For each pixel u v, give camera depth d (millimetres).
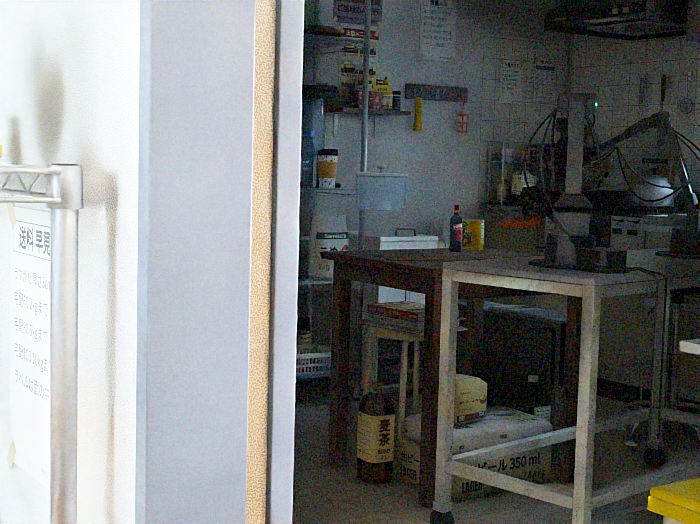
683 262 3157
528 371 3831
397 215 5239
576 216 2924
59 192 988
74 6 1105
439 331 3209
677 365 4123
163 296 955
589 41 5606
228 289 989
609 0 4803
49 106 1177
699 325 4423
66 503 1019
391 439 3480
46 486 1211
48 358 1194
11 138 1293
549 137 5706
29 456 1259
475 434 3361
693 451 3972
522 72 5568
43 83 1191
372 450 3455
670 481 2944
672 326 4131
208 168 967
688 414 3646
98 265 1069
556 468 3717
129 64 991
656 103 5256
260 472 1058
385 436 3467
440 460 2996
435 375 3215
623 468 3740
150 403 958
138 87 975
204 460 991
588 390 2647
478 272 2889
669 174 4843
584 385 2654
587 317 2640
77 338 1016
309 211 4947
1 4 1312
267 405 1056
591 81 5601
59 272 999
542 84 5647
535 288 2747
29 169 971
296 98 1032
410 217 5281
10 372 1312
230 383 998
